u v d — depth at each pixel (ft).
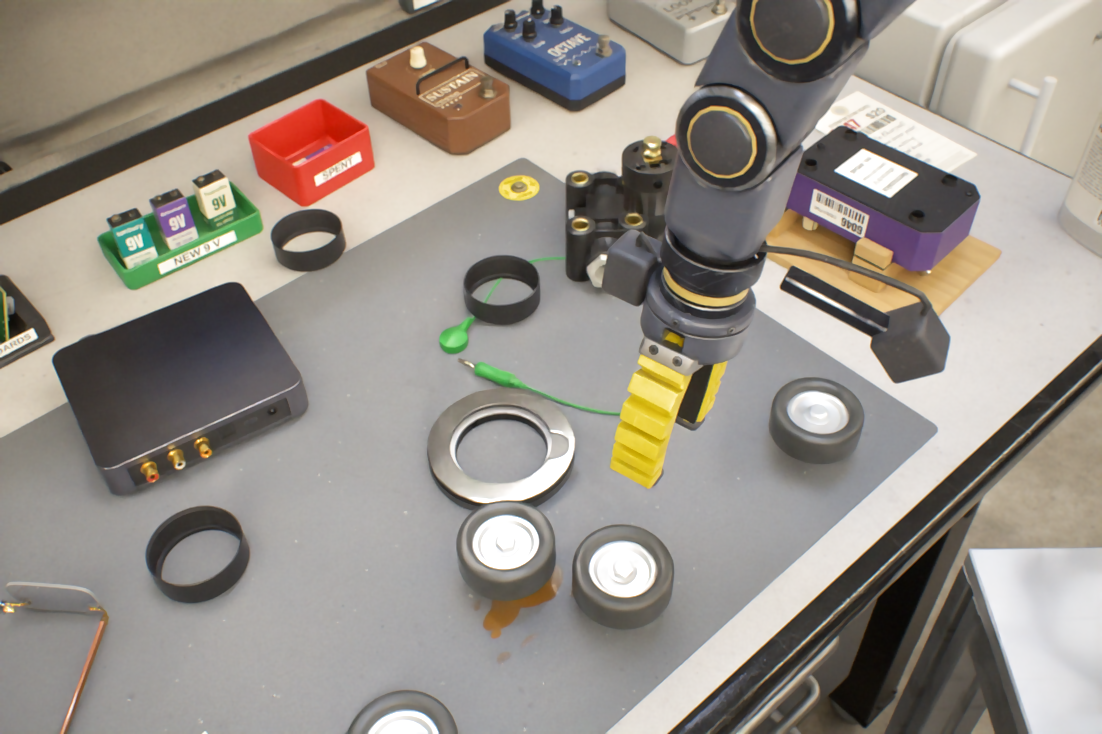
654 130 3.289
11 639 2.103
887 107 3.330
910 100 3.664
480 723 1.950
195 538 2.260
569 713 1.958
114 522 2.296
